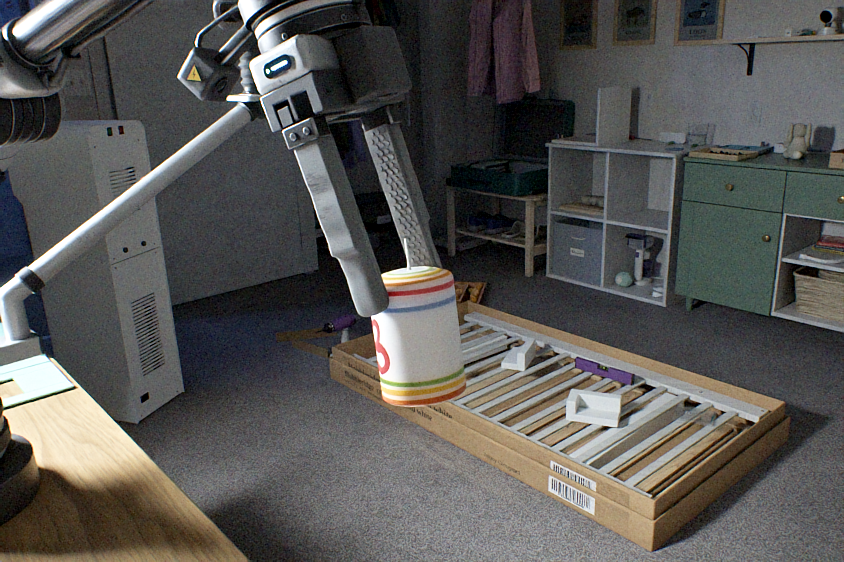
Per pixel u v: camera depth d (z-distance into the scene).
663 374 2.550
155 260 2.546
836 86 3.062
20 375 1.130
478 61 4.119
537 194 4.001
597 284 3.795
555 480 1.991
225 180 3.775
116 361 2.451
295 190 4.068
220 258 3.850
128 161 2.386
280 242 4.075
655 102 3.719
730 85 3.404
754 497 1.992
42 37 0.487
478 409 2.348
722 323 3.254
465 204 4.962
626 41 3.743
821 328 3.157
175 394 2.704
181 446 2.364
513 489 2.067
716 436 2.265
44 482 0.846
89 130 2.207
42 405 1.040
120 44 3.286
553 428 2.212
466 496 2.042
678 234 3.422
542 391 2.607
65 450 0.915
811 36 2.911
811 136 3.183
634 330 3.208
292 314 3.563
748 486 2.043
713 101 3.484
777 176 2.911
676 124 3.658
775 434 2.185
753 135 3.375
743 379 2.700
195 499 2.073
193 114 3.579
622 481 1.916
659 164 3.753
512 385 2.663
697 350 2.973
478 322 3.119
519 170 4.344
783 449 2.223
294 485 2.124
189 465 2.250
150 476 0.850
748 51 3.306
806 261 2.939
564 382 2.518
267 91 0.373
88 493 0.821
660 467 1.992
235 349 3.151
